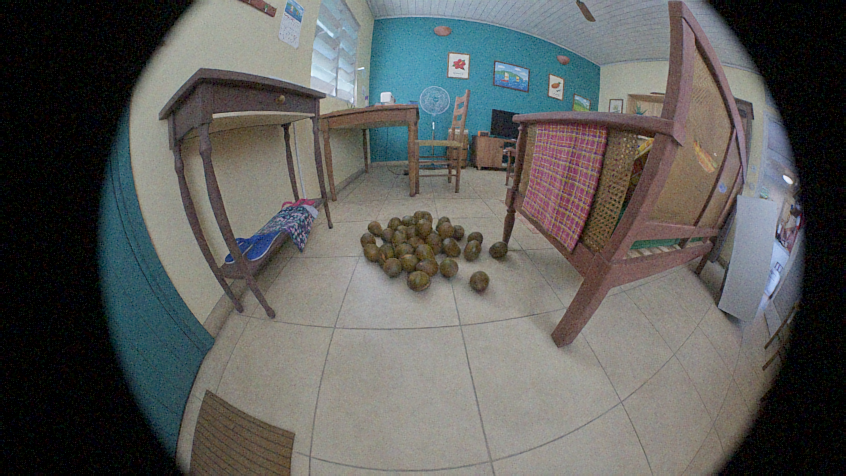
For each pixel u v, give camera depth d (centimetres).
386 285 71.3
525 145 71.1
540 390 38.8
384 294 67.3
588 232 42.6
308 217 79.9
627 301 63.5
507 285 74.4
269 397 27.2
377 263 82.5
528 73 237.5
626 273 38.2
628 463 13.3
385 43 189.7
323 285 67.6
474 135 287.4
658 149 18.6
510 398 37.8
